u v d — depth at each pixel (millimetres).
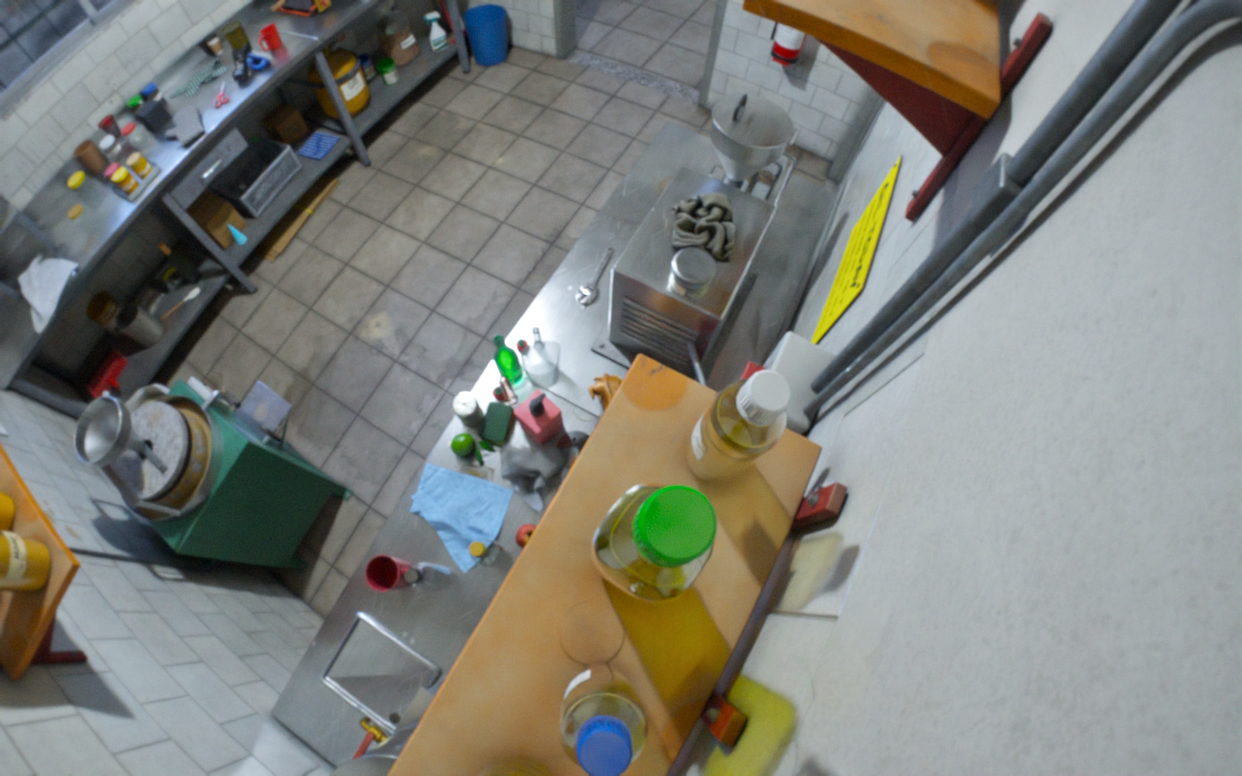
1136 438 120
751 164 1033
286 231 2573
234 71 1838
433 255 2526
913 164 635
